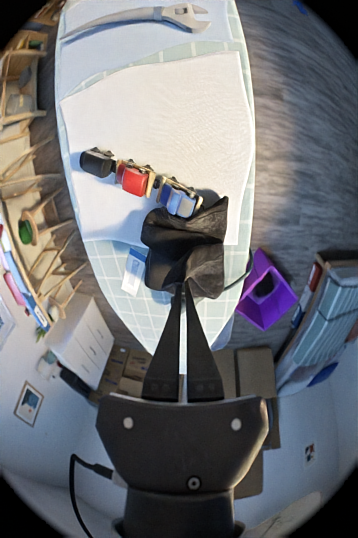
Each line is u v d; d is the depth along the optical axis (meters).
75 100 0.158
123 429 0.059
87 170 0.182
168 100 0.161
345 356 1.038
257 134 0.743
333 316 0.755
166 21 0.088
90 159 0.174
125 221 0.264
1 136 0.450
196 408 0.070
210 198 0.222
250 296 1.367
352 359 0.851
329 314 0.757
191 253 0.200
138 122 0.181
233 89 0.138
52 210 1.264
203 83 0.142
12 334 0.795
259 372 1.471
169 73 0.139
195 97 0.154
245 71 0.118
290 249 1.066
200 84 0.143
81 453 1.161
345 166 0.556
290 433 1.089
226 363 1.720
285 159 0.763
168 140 0.190
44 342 1.234
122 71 0.138
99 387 1.779
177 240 0.221
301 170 0.756
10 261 0.626
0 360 0.557
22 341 0.914
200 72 0.133
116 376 1.931
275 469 0.795
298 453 0.785
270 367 1.464
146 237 0.229
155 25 0.093
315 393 1.305
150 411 0.069
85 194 0.248
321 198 0.787
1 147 0.502
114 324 2.014
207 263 0.220
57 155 0.967
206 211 0.196
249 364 1.569
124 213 0.257
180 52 0.120
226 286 0.282
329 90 0.311
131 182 0.180
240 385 1.442
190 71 0.135
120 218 0.263
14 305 0.877
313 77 0.339
